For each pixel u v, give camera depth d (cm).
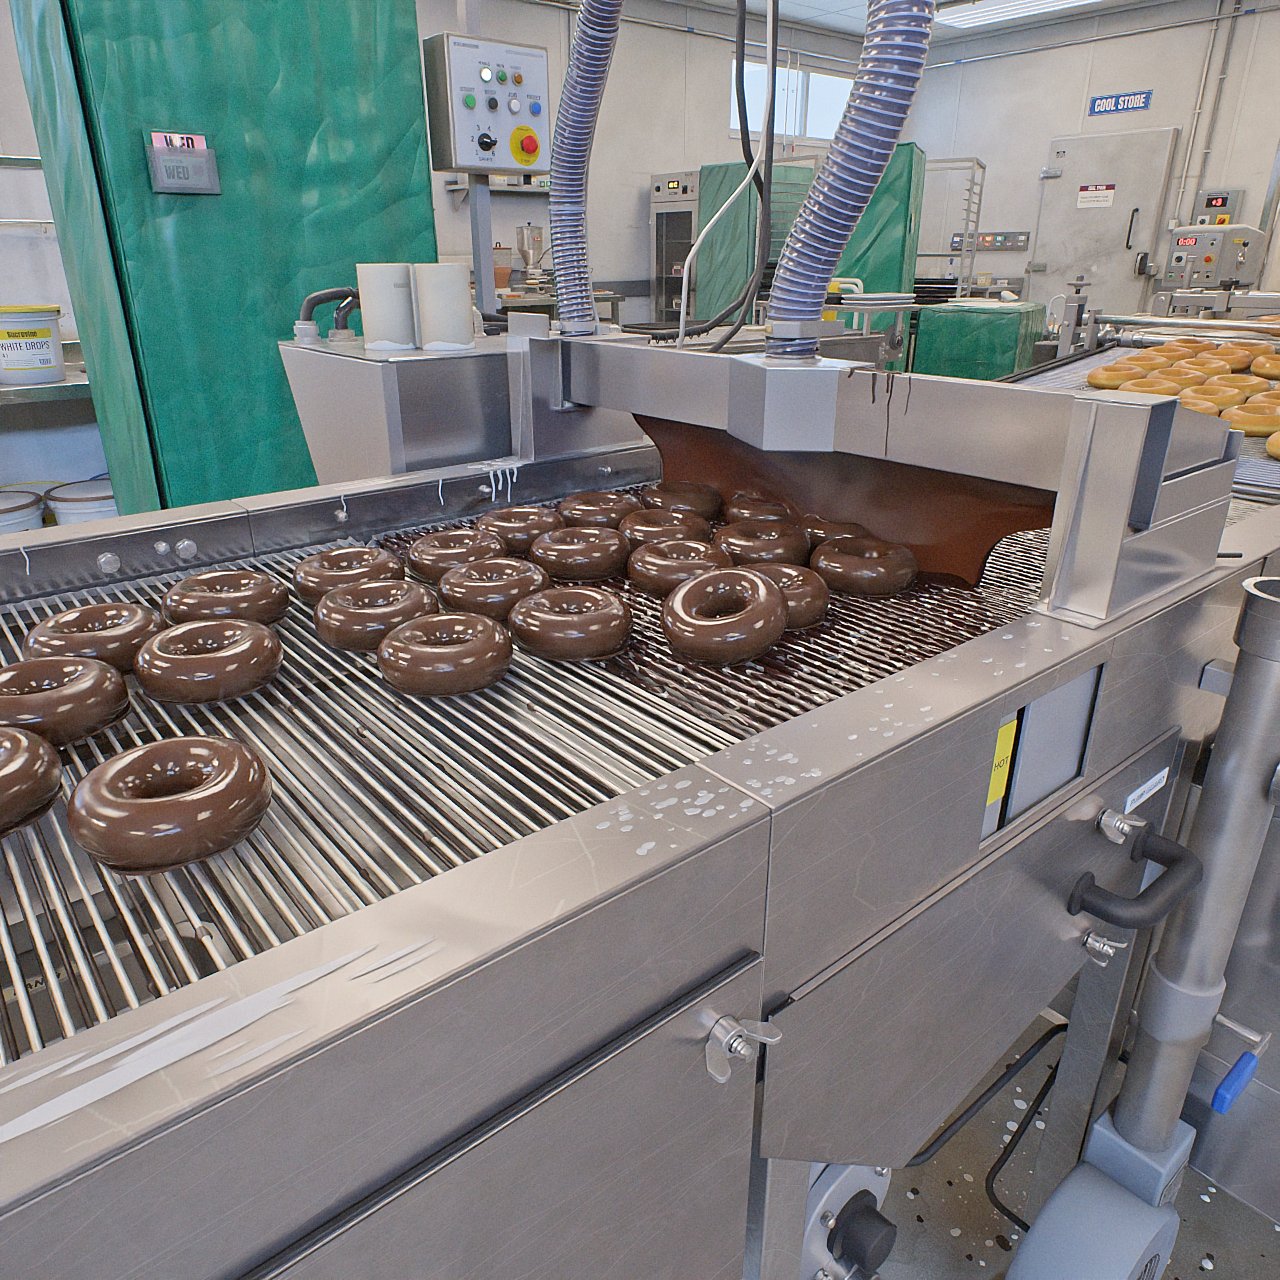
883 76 68.1
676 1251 45.2
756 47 776.1
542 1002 34.3
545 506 107.6
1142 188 754.5
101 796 44.1
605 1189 39.6
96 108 177.4
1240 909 75.4
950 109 869.7
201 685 58.9
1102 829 64.7
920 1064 58.2
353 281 216.5
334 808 71.6
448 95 214.7
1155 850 72.0
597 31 107.5
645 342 127.8
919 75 68.7
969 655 55.4
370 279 106.7
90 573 81.2
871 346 369.4
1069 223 804.4
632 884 35.6
